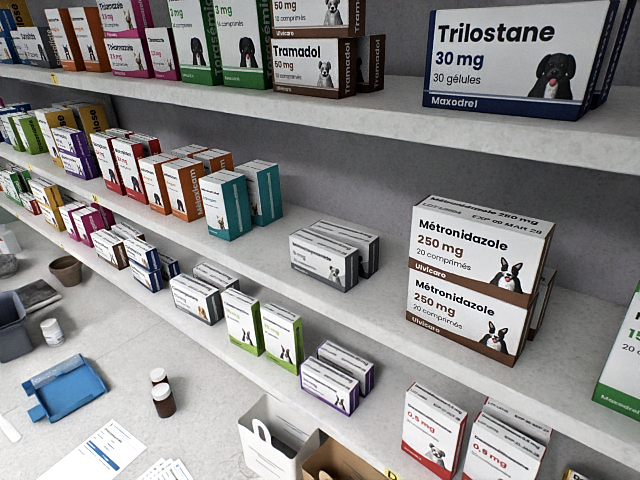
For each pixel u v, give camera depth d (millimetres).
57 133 891
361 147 621
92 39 662
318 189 716
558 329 430
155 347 1290
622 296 473
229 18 446
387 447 567
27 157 1084
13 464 968
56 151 971
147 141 736
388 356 716
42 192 1153
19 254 1861
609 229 453
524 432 466
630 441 319
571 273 498
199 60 497
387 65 542
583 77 263
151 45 559
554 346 409
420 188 584
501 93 297
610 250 461
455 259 377
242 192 621
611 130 253
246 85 471
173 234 673
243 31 440
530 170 481
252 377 700
